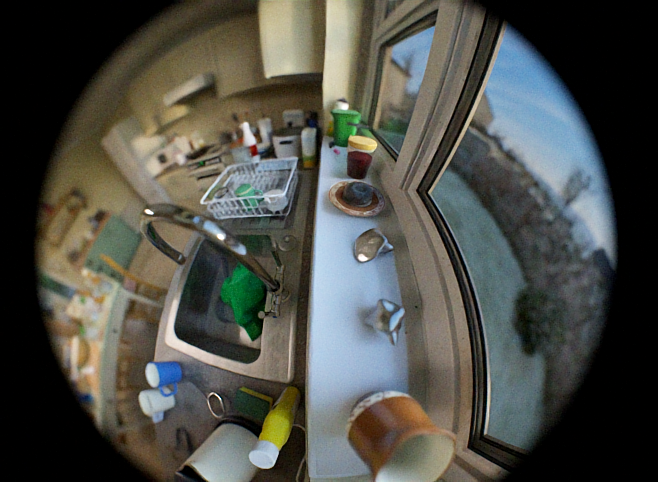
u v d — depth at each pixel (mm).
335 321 208
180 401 168
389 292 233
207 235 128
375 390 145
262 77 664
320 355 180
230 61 452
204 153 1109
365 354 180
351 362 174
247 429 162
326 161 468
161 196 1283
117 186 921
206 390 219
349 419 98
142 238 1524
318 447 93
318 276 246
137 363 559
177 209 102
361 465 68
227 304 484
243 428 160
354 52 270
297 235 508
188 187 1362
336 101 473
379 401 102
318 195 361
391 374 161
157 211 90
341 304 222
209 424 155
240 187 488
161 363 183
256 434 160
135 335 738
